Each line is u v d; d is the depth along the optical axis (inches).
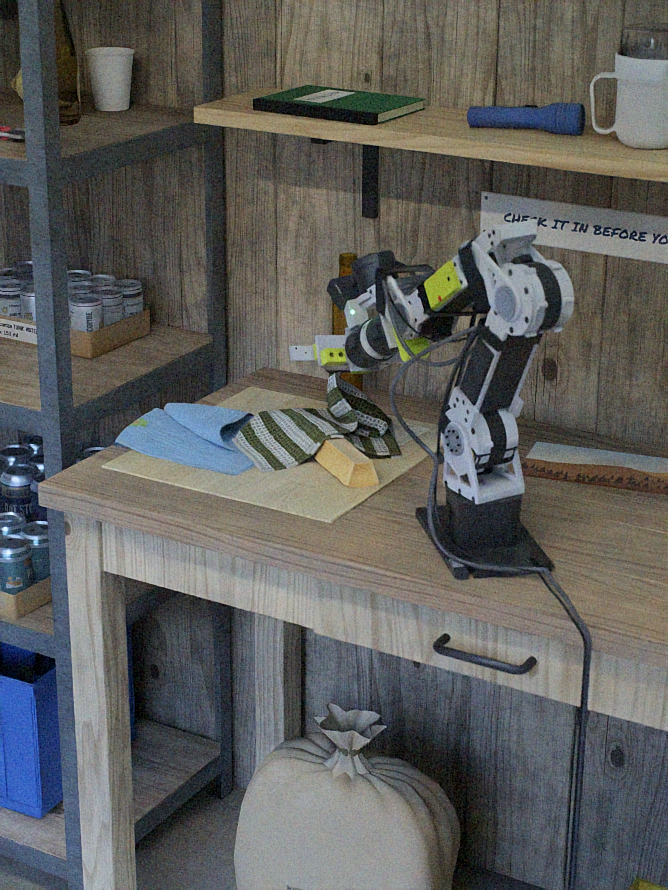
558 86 100.53
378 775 108.01
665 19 96.15
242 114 102.55
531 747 116.28
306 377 114.61
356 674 121.81
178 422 105.59
